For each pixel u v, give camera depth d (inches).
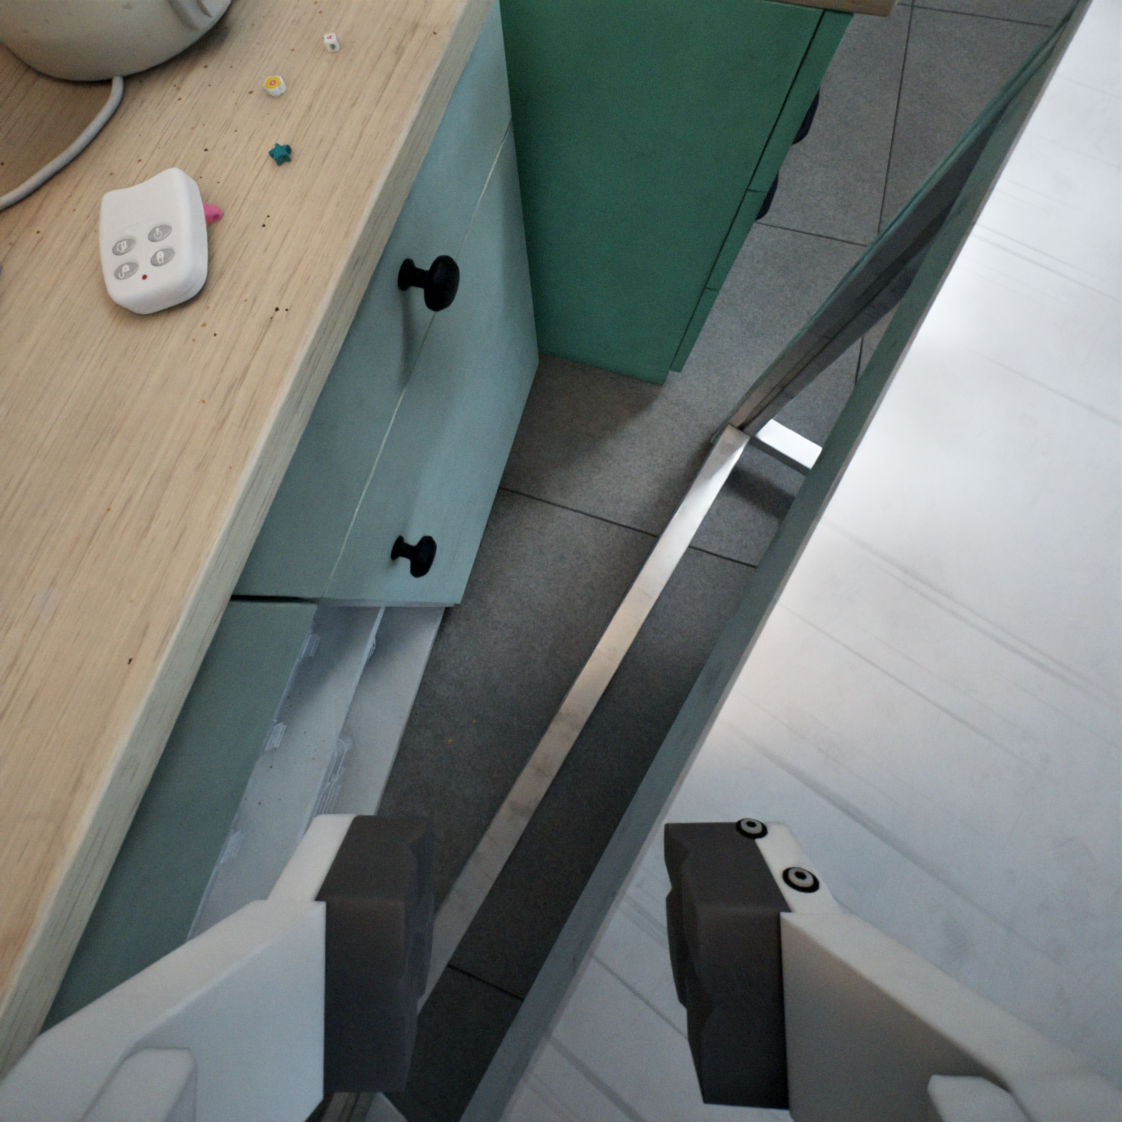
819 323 22.77
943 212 16.25
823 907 2.49
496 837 29.31
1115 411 8.48
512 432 37.32
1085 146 9.94
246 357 9.94
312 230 10.69
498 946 32.24
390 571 20.52
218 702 11.85
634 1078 6.53
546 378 42.84
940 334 9.05
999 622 7.72
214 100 11.92
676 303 31.29
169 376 9.93
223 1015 2.16
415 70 11.77
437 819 34.39
